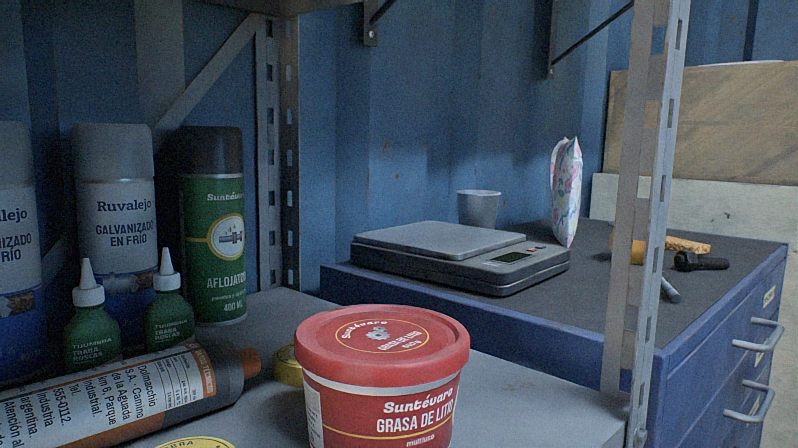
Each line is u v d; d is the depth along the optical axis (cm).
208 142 52.4
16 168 40.9
